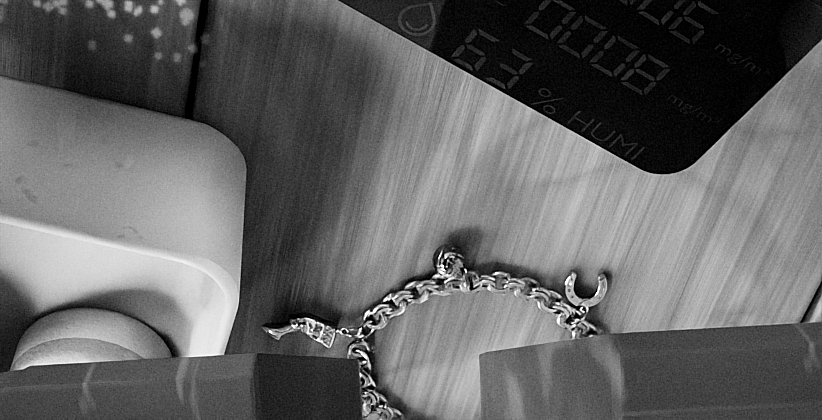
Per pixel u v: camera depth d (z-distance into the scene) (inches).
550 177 15.34
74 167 13.87
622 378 6.06
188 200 13.95
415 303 16.48
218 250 13.66
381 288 16.36
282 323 16.60
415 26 12.09
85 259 16.00
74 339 16.02
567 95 12.47
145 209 13.71
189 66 14.67
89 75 14.73
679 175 15.28
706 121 12.59
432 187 15.47
